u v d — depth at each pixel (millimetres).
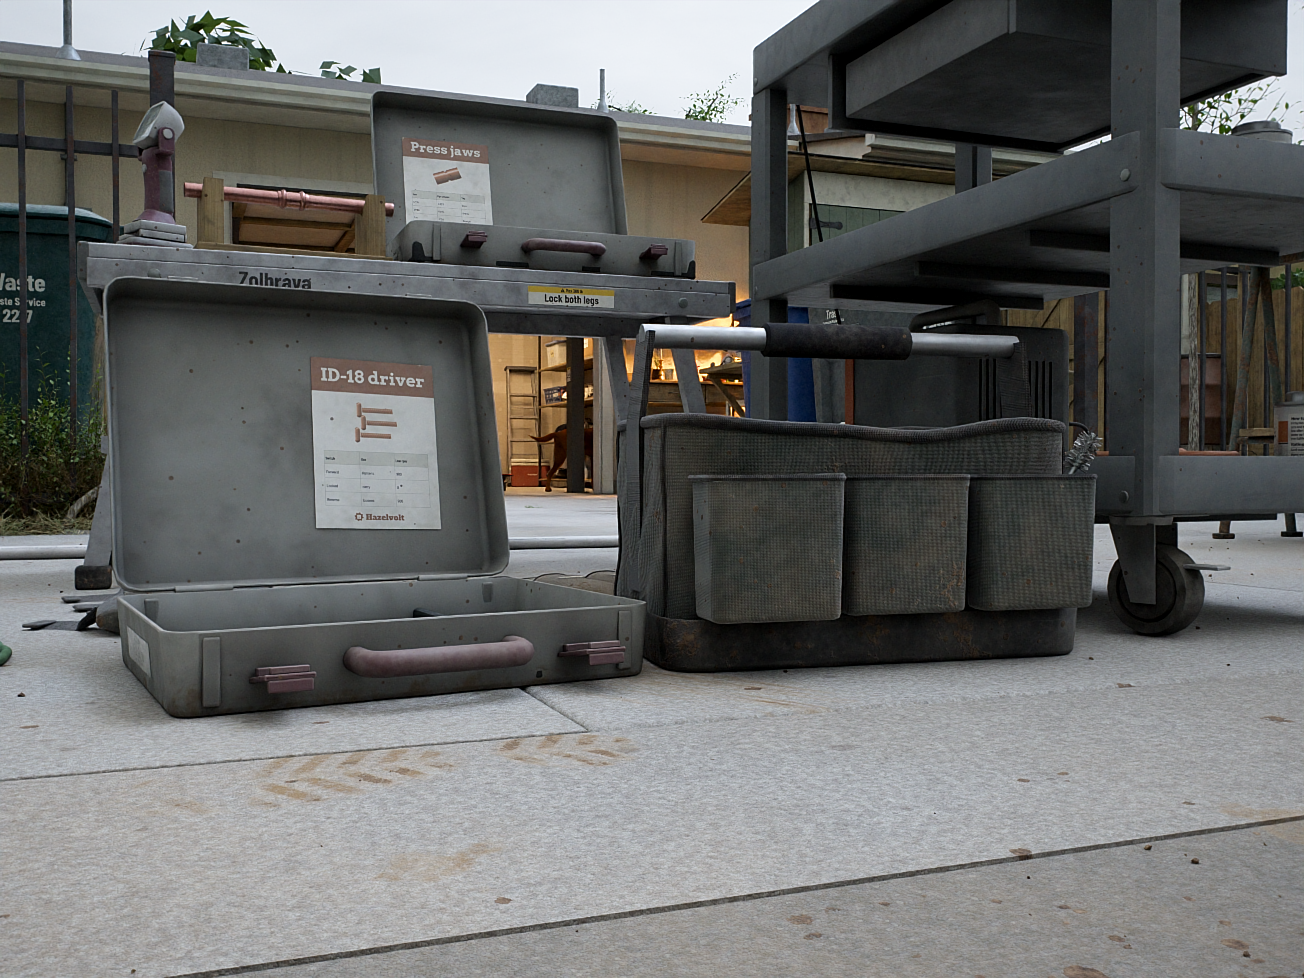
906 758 736
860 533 1013
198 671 832
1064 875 551
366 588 1187
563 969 449
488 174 2435
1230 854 581
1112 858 573
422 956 458
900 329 1177
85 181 8199
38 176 8095
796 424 1036
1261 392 9296
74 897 507
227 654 841
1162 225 1179
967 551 1072
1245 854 582
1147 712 864
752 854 570
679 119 12422
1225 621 1370
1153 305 1178
